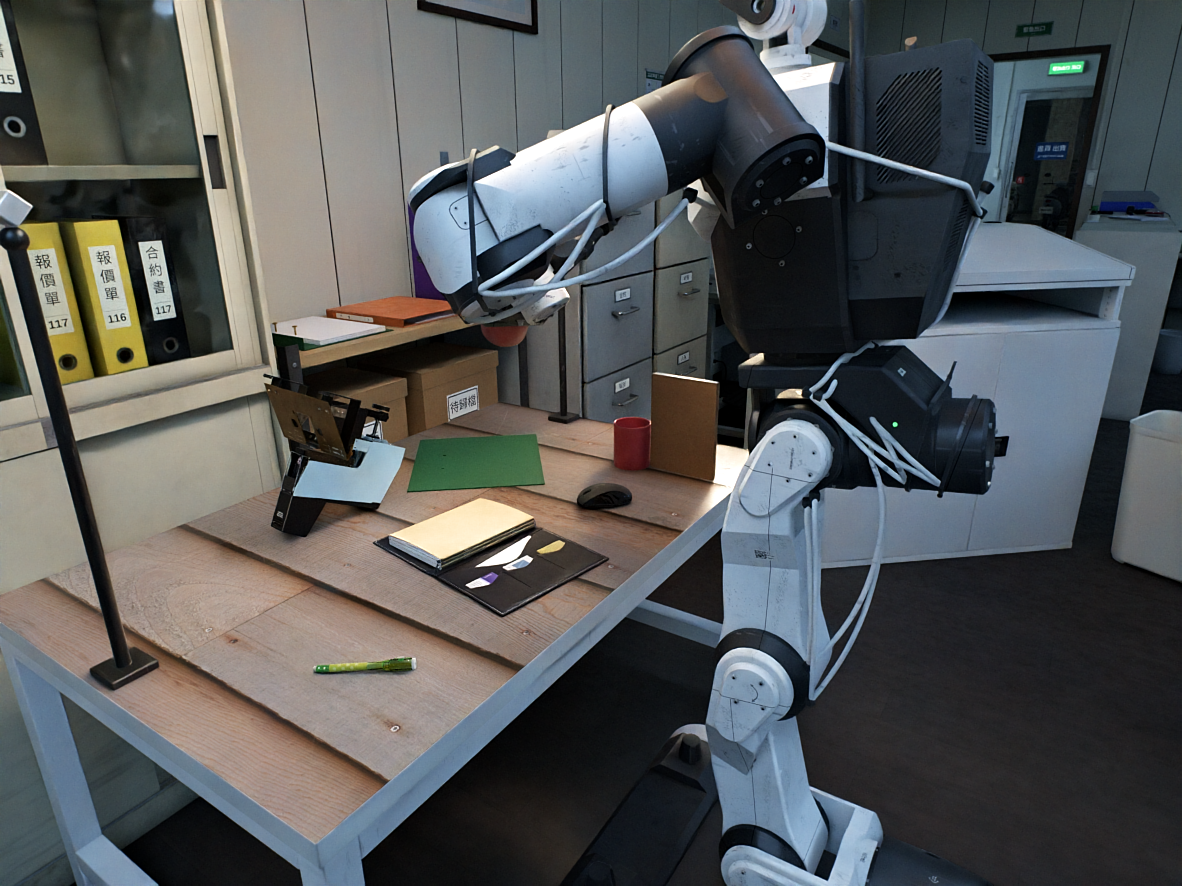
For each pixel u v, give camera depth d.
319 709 0.924
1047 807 1.643
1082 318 2.525
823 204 0.788
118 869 1.271
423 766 0.857
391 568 1.251
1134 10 5.254
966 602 2.417
